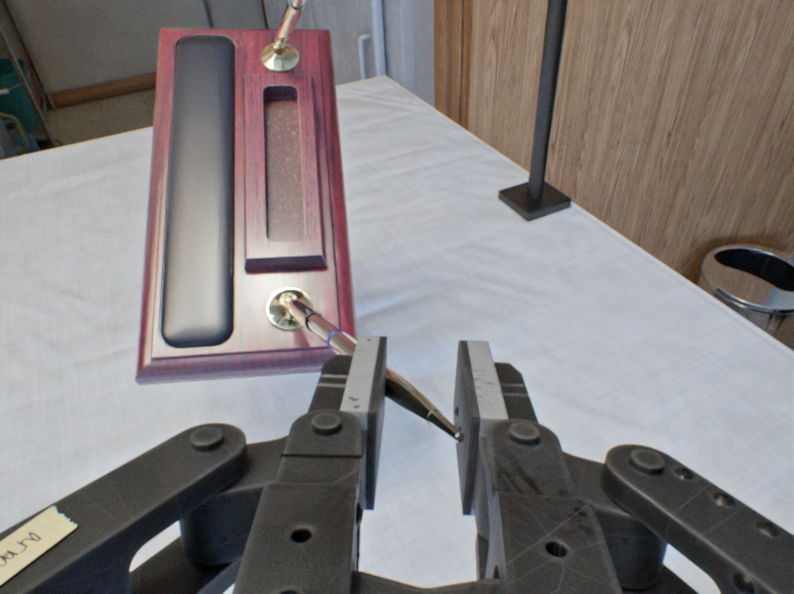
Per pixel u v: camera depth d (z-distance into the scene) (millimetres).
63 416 461
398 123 858
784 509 374
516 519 71
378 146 803
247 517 92
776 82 1211
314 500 73
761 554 74
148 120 3035
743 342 487
